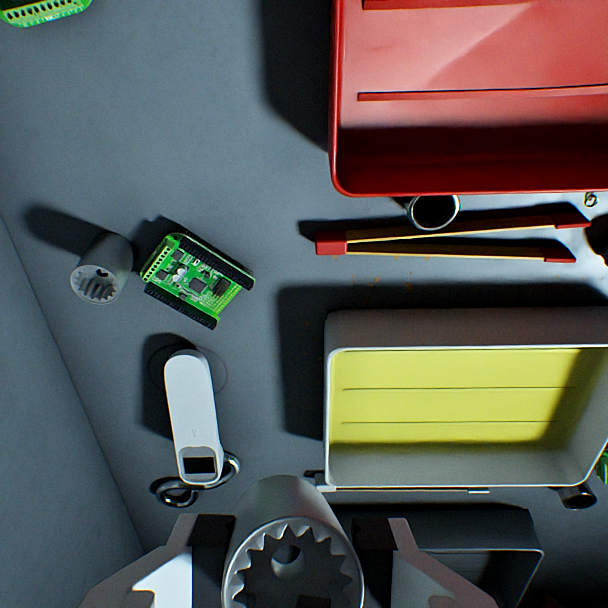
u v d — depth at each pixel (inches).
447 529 21.54
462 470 18.51
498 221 13.47
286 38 10.95
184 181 12.94
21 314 14.32
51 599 16.02
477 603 4.02
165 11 10.65
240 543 4.37
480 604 4.01
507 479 18.19
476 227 13.32
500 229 13.17
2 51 11.16
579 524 23.20
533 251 13.95
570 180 11.37
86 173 12.82
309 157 12.55
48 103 11.78
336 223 13.68
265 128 12.12
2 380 13.39
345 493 21.73
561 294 15.18
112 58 11.19
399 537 4.96
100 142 12.33
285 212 13.47
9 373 13.70
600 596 27.25
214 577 4.79
